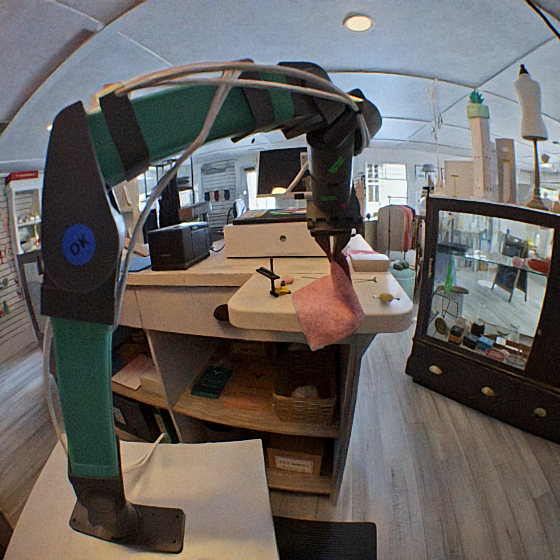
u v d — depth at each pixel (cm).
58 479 25.6
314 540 77.6
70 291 13.7
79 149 12.0
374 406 155.8
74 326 15.4
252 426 88.7
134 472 32.3
